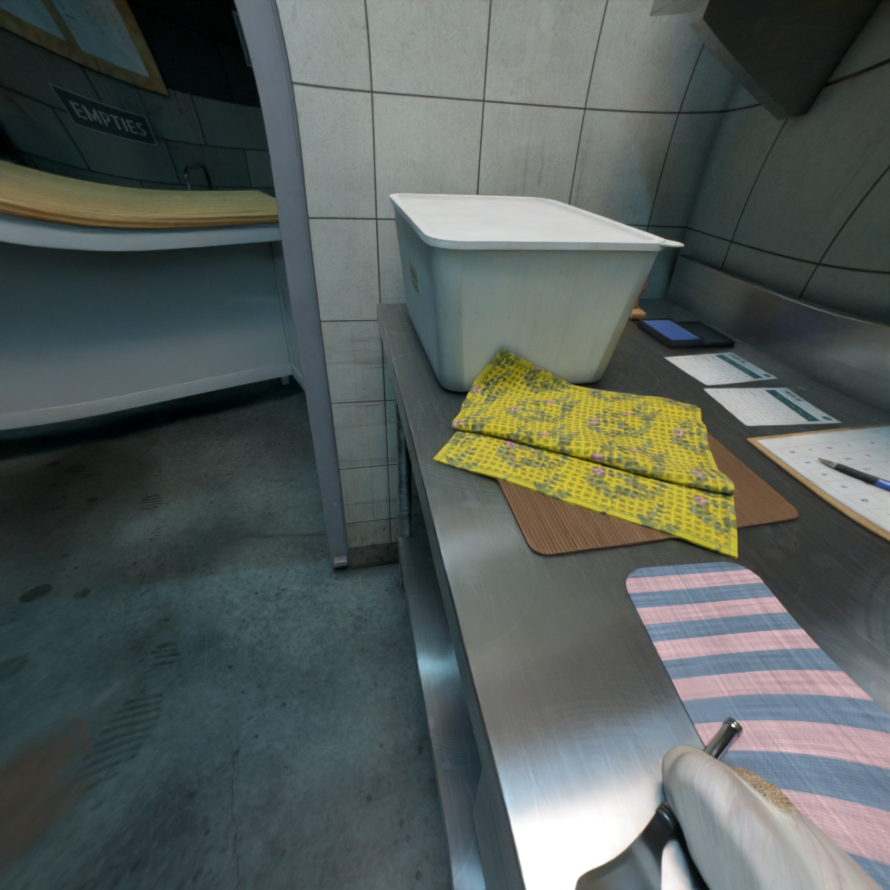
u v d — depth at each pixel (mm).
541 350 624
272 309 1929
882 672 334
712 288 937
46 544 1461
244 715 1068
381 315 885
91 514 1573
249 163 2749
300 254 911
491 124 840
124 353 1708
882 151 705
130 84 2516
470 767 814
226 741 1022
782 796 226
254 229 1480
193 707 1077
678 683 311
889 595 389
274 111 775
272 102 768
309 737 1038
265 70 748
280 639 1236
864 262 705
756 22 708
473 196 838
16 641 1215
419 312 721
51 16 2423
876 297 693
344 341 1016
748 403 661
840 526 454
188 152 2666
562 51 804
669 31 832
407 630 1279
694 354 805
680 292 1030
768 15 709
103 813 947
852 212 722
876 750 294
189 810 933
